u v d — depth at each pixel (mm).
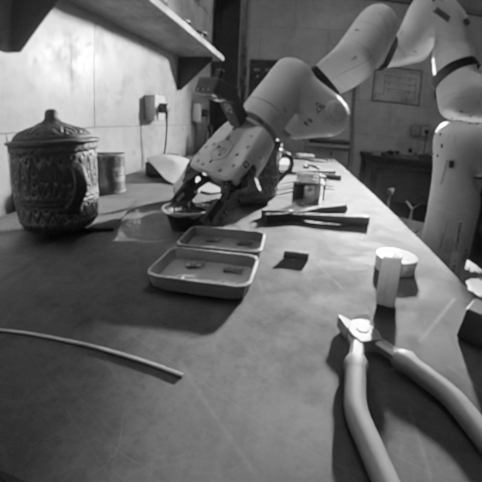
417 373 199
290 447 160
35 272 337
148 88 1084
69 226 429
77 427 163
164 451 155
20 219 421
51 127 399
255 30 2798
